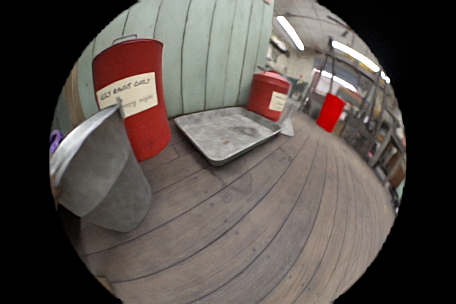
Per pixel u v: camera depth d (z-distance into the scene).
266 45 0.507
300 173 0.317
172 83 0.391
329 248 0.112
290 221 0.192
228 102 0.712
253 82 0.568
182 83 0.423
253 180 0.279
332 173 0.335
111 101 0.121
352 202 0.206
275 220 0.196
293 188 0.267
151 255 0.105
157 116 0.262
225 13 0.197
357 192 0.242
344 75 1.589
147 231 0.139
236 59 0.500
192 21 0.186
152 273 0.075
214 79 0.519
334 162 0.409
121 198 0.096
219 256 0.135
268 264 0.121
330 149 0.529
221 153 0.346
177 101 0.472
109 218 0.071
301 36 1.572
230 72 0.550
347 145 0.786
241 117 0.631
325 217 0.187
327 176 0.317
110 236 0.087
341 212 0.186
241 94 0.737
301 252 0.129
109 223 0.072
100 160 0.059
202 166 0.297
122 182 0.100
